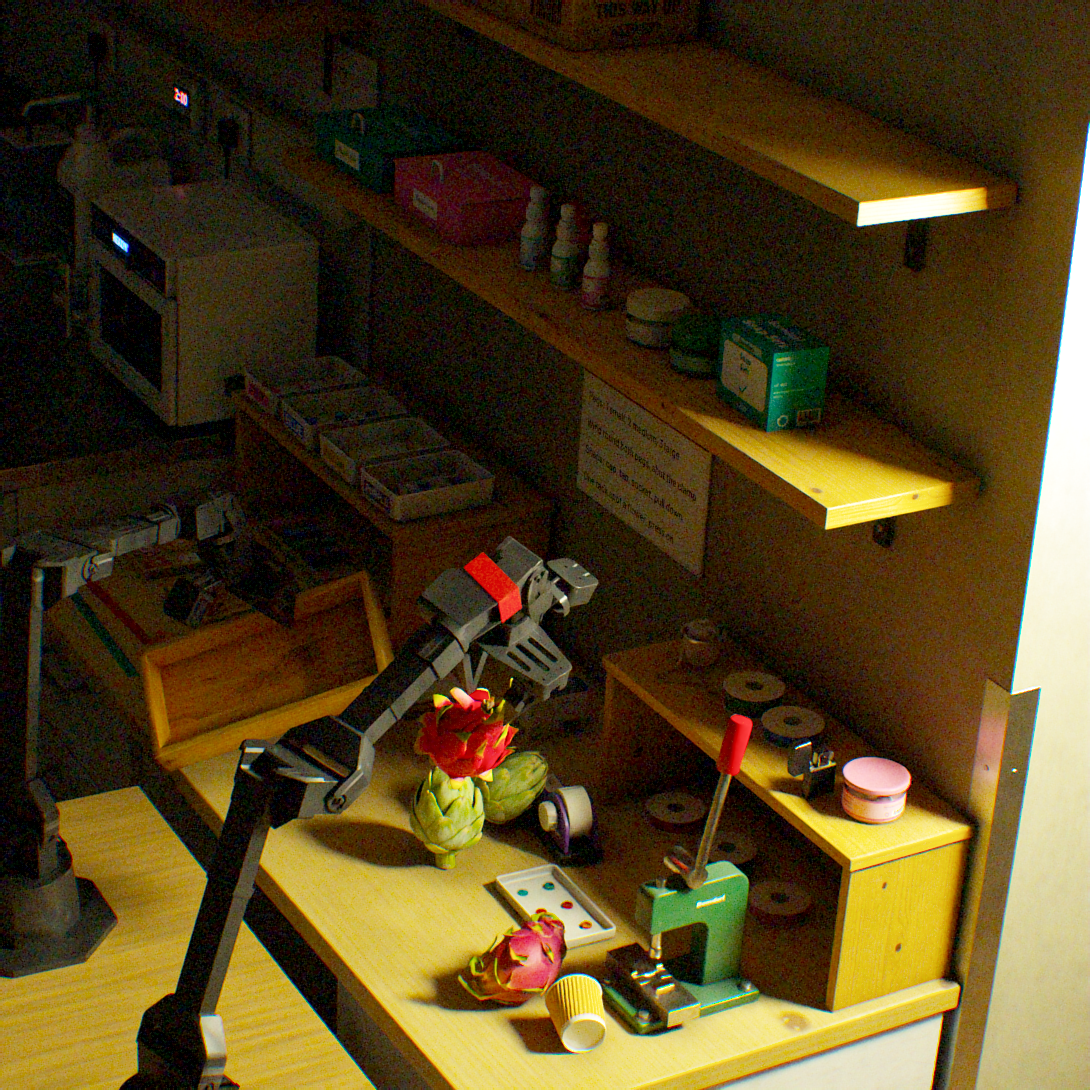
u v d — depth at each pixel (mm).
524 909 3020
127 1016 2822
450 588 2607
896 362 2878
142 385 3966
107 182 4397
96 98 4370
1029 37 2594
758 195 3053
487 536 3552
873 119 2823
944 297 2786
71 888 2937
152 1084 2560
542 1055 2790
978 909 2908
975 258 2729
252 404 3834
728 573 3245
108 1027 2801
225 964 2515
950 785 2919
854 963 2877
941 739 2920
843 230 2922
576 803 3127
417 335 3869
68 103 4975
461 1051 2788
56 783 3839
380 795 3257
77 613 3645
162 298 3838
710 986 2901
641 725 3245
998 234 2690
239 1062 2762
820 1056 2891
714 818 2792
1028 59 2601
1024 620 2764
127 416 3974
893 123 2810
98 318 4097
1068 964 3034
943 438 2828
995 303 2714
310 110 4044
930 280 2802
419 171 3426
